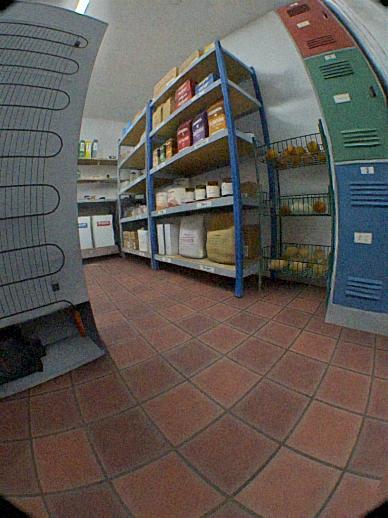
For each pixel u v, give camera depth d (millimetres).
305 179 997
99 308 898
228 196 940
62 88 287
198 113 1081
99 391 363
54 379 363
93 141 2344
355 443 134
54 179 350
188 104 1034
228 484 139
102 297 1059
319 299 838
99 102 2021
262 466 166
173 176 1749
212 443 236
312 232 1030
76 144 377
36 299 331
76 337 555
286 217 1156
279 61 813
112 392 368
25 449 113
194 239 1307
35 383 289
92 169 2634
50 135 311
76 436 208
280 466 156
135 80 1714
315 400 291
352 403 236
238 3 536
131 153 1863
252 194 1135
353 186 473
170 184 2089
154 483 141
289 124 969
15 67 141
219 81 795
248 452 204
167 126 1387
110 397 349
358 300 508
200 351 562
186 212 1901
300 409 280
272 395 345
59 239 381
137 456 197
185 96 1062
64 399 303
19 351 299
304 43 366
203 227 1306
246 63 1019
